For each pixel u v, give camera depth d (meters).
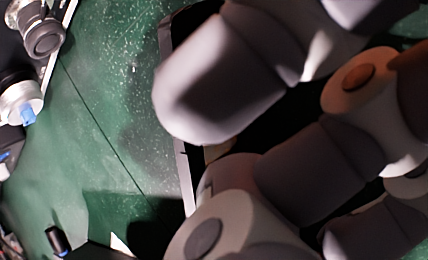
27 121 0.235
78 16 0.234
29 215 0.496
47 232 0.405
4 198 0.585
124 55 0.216
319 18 0.059
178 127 0.069
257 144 0.177
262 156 0.086
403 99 0.065
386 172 0.077
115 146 0.257
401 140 0.070
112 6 0.208
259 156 0.094
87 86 0.255
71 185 0.336
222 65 0.063
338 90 0.078
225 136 0.072
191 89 0.065
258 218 0.066
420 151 0.071
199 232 0.073
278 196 0.077
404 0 0.052
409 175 0.084
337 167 0.072
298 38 0.062
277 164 0.078
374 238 0.084
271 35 0.061
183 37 0.131
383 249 0.084
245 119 0.070
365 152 0.071
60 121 0.304
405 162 0.073
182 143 0.141
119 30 0.211
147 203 0.257
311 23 0.060
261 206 0.071
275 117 0.166
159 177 0.237
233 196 0.075
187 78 0.065
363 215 0.089
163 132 0.218
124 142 0.248
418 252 0.140
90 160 0.290
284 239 0.069
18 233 0.615
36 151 0.371
